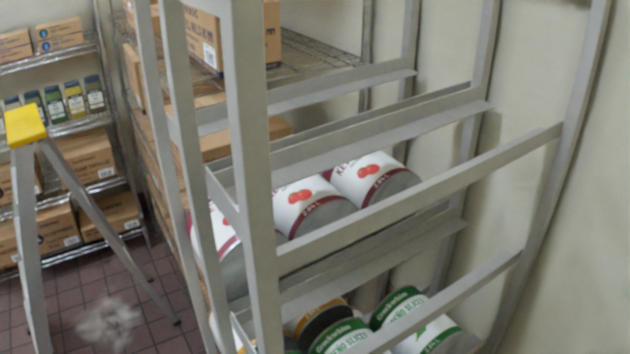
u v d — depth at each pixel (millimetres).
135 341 2021
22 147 1309
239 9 271
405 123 735
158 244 2680
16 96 1870
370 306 1550
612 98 610
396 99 1107
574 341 791
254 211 358
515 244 885
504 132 835
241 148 324
